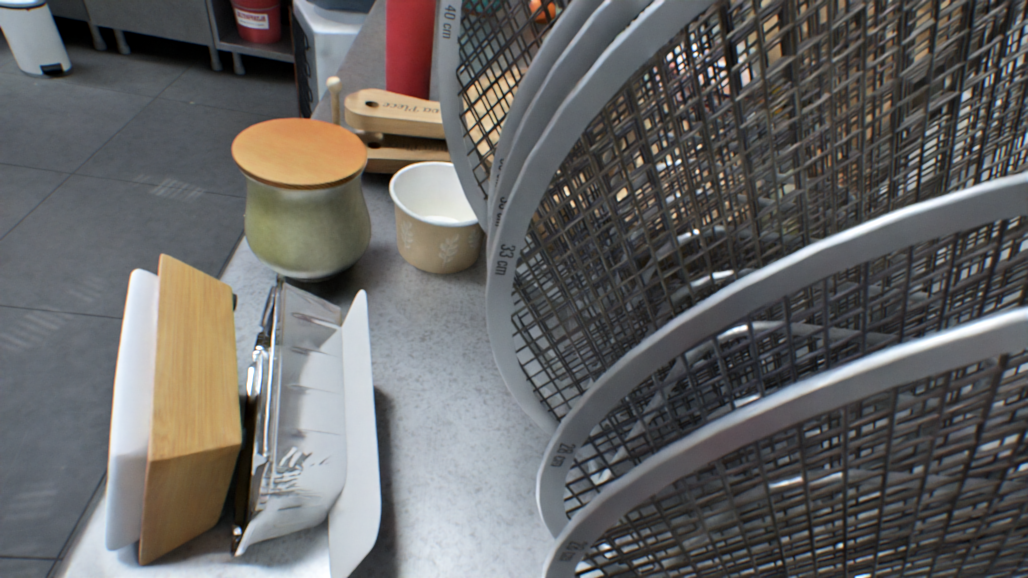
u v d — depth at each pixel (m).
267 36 2.331
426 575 0.275
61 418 1.160
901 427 0.115
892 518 0.231
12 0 1.923
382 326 0.389
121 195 1.704
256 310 0.376
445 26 0.271
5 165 1.697
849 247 0.119
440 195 0.475
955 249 0.121
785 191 0.526
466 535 0.293
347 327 0.305
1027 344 0.095
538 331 0.326
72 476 1.081
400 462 0.316
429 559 0.280
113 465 0.201
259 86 2.393
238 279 0.394
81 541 0.255
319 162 0.346
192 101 2.191
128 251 1.541
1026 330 0.092
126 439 0.204
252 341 0.357
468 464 0.324
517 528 0.302
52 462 1.093
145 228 1.621
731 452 0.120
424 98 0.619
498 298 0.217
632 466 0.319
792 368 0.151
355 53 0.727
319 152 0.355
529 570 0.287
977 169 0.182
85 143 1.857
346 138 0.374
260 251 0.367
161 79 2.267
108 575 0.248
